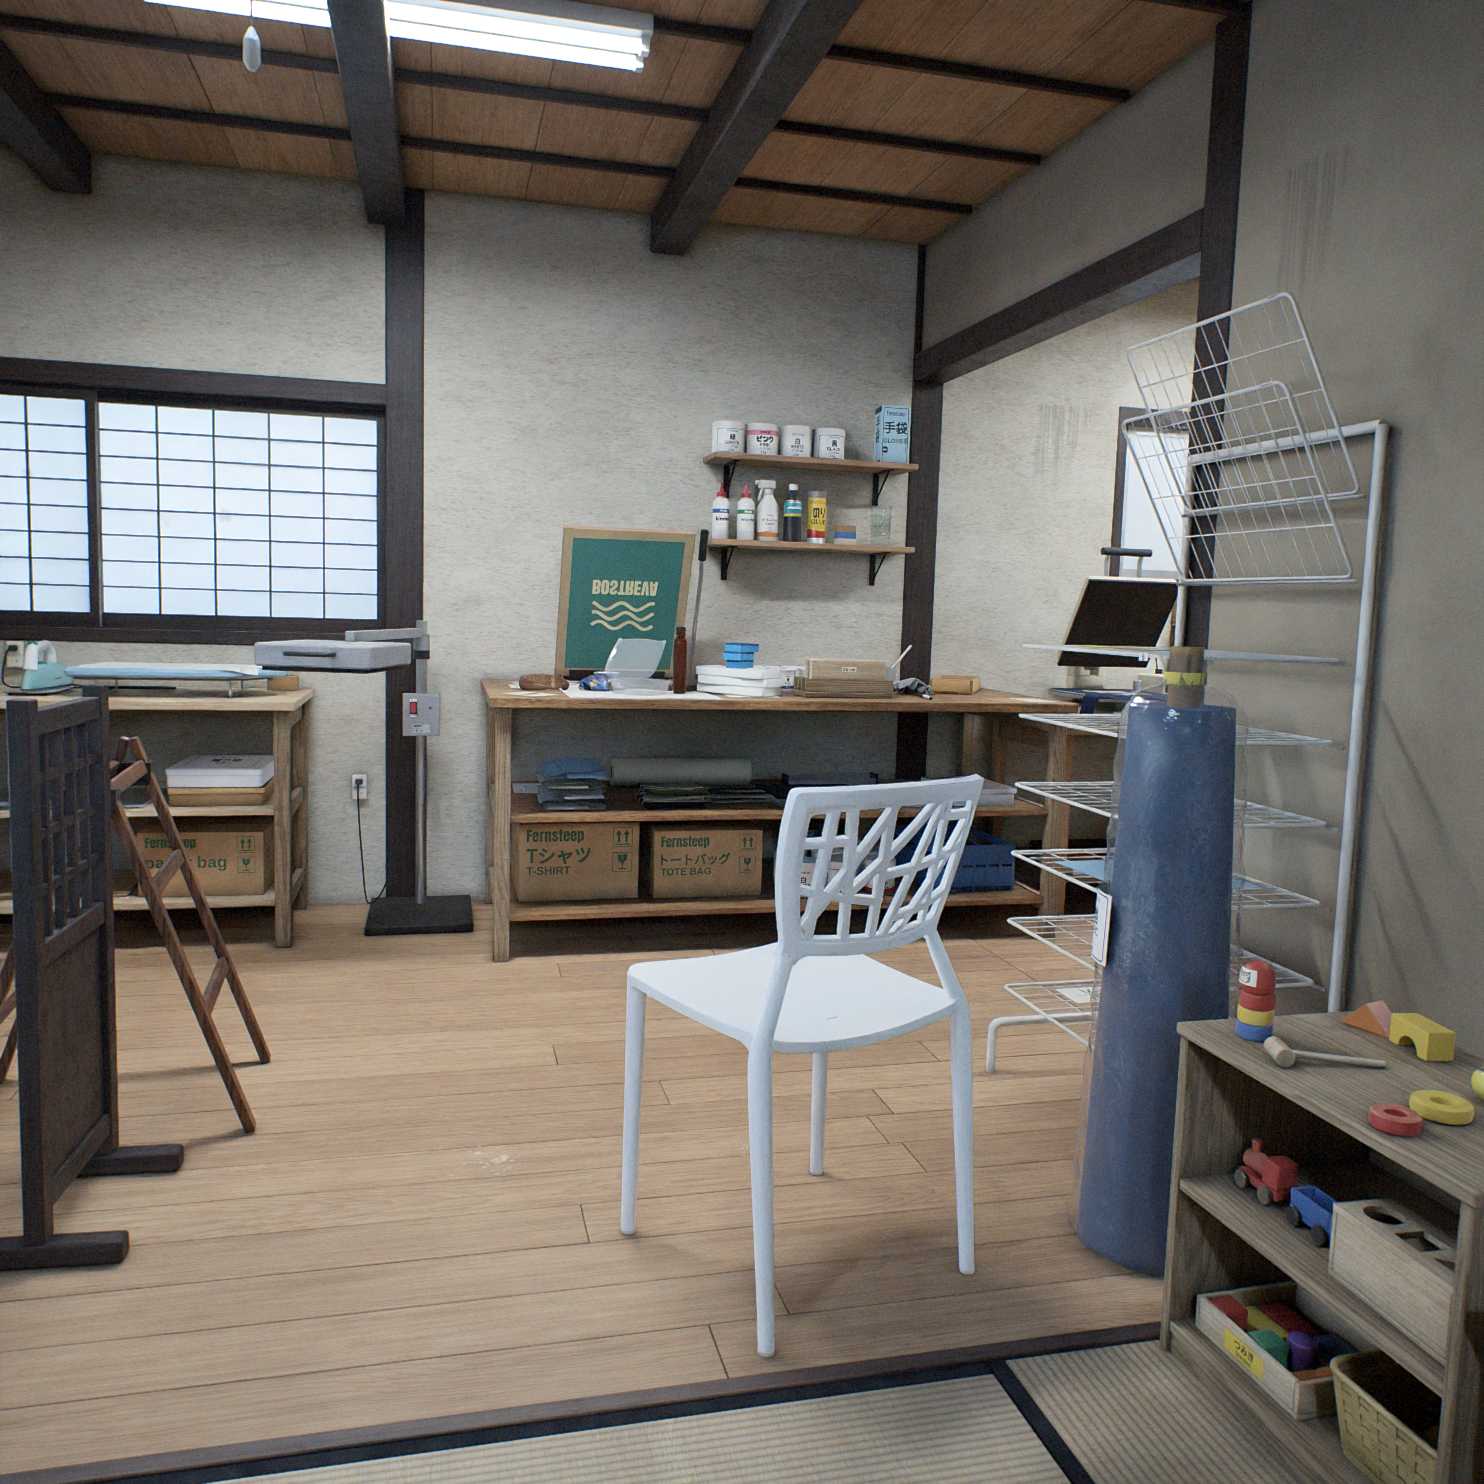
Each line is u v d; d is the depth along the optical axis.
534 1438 1.569
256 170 3.933
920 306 4.528
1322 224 2.448
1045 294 3.558
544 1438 1.570
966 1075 1.977
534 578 4.291
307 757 4.167
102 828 2.168
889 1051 2.987
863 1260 2.023
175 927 3.890
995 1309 1.892
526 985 3.414
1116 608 4.467
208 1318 1.806
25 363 3.826
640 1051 2.050
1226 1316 1.717
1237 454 2.662
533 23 2.782
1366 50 2.334
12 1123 2.440
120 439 3.995
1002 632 4.758
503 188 4.034
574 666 4.225
